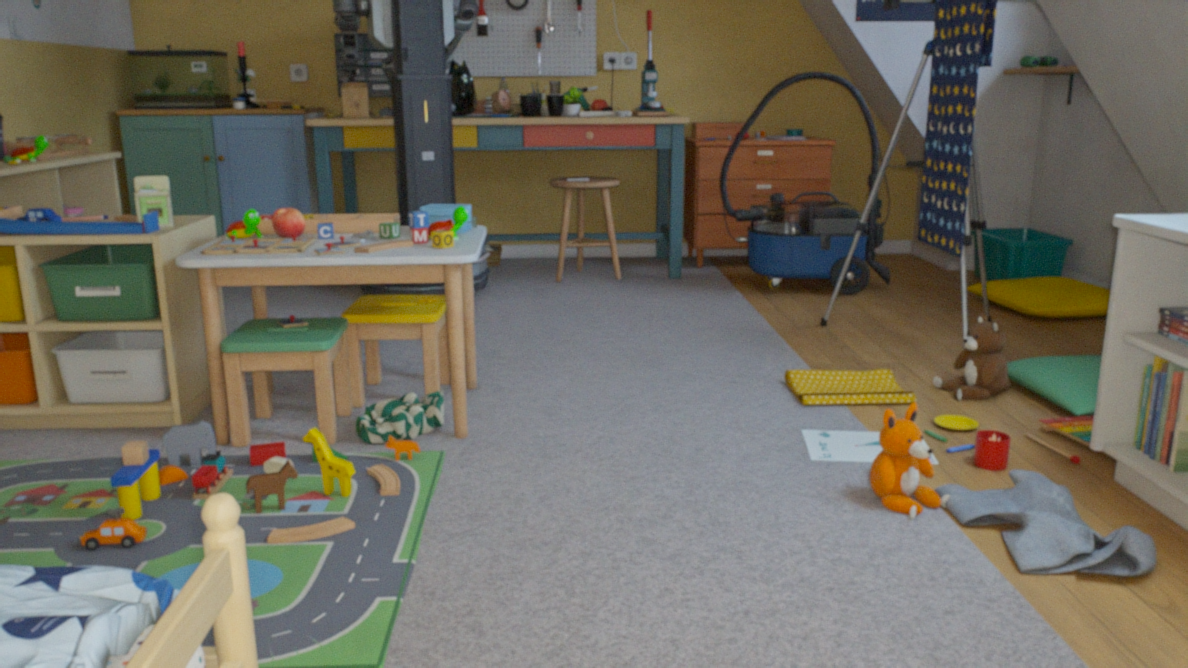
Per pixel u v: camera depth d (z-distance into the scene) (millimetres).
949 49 2561
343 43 4350
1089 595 1685
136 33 4726
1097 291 3726
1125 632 1571
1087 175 4130
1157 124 2627
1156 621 1602
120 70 4581
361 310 2677
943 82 2615
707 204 4642
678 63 4874
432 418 2487
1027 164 4578
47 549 1861
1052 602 1663
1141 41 2429
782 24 4848
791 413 2634
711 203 4642
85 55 4237
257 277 2333
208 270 2311
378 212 4997
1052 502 1975
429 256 2292
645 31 4828
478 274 4068
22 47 3732
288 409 2689
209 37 4746
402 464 2274
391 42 3859
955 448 2346
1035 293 3715
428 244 2465
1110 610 1637
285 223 2521
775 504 2060
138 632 899
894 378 2860
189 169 4499
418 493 2111
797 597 1684
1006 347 3289
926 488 2061
